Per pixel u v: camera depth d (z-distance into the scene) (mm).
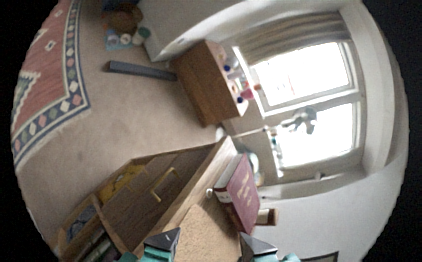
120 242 142
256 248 86
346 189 314
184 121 1404
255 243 98
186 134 1386
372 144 781
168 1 781
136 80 990
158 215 204
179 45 1154
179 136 1299
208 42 1178
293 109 1566
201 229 208
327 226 252
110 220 215
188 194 219
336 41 722
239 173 321
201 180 253
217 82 1316
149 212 219
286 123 1431
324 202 358
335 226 222
